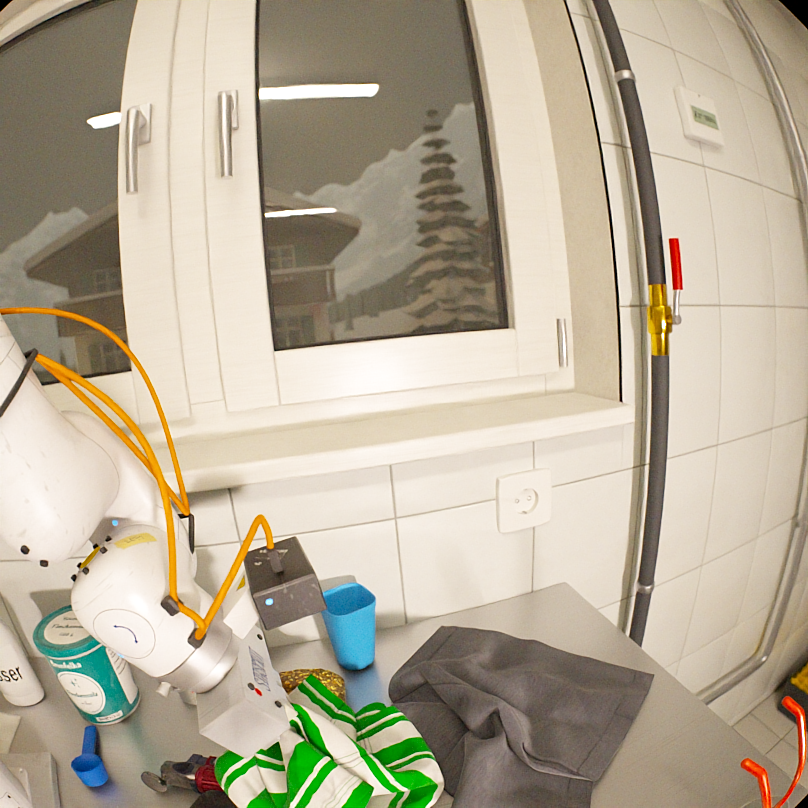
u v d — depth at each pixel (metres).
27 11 0.369
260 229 0.583
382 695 0.465
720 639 0.820
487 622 0.585
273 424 0.650
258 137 0.580
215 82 0.526
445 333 0.692
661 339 0.556
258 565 0.306
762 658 0.834
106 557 0.242
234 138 0.550
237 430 0.640
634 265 0.598
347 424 0.656
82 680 0.370
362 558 0.575
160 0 0.467
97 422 0.279
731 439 0.705
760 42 0.537
